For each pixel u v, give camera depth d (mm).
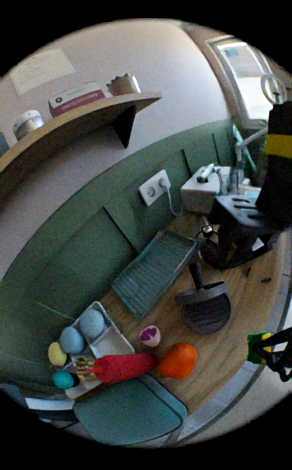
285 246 239
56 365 202
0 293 183
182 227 503
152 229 547
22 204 219
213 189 392
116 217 412
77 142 265
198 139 582
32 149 125
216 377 129
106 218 399
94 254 403
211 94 581
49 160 234
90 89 150
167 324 277
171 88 367
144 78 276
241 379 315
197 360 181
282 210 74
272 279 216
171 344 234
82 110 136
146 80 285
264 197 93
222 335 199
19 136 98
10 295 210
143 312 325
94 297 441
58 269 328
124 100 170
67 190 295
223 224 94
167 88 356
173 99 401
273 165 65
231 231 85
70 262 352
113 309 370
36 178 227
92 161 314
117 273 487
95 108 147
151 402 96
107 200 374
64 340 262
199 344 208
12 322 209
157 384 149
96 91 160
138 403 96
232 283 275
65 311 365
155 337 240
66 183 287
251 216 88
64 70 107
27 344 243
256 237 102
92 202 345
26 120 88
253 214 89
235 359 142
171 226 535
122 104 180
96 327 294
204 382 131
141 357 180
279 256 237
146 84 296
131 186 425
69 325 375
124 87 177
